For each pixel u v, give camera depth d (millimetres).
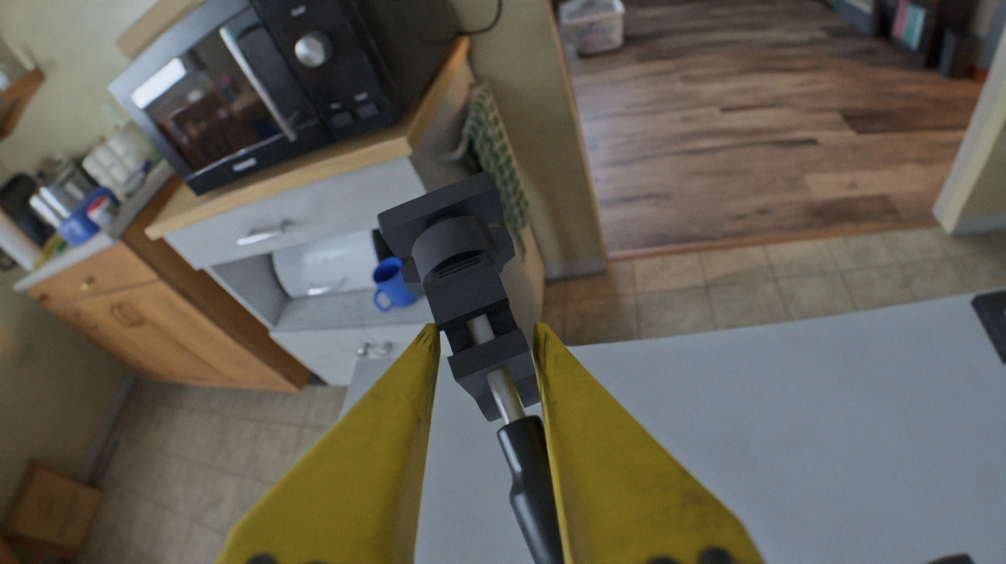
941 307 235
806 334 267
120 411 1703
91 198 710
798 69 1896
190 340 1120
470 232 150
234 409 1468
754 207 1373
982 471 159
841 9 2201
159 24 416
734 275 1225
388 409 76
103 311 1082
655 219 1474
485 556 237
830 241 1182
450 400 322
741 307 1149
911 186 1198
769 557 188
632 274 1348
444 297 110
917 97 1496
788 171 1435
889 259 1063
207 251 799
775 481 214
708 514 51
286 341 1091
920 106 1450
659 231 1432
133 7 717
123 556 1107
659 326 1197
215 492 1225
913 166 1250
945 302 235
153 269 819
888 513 174
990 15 1182
